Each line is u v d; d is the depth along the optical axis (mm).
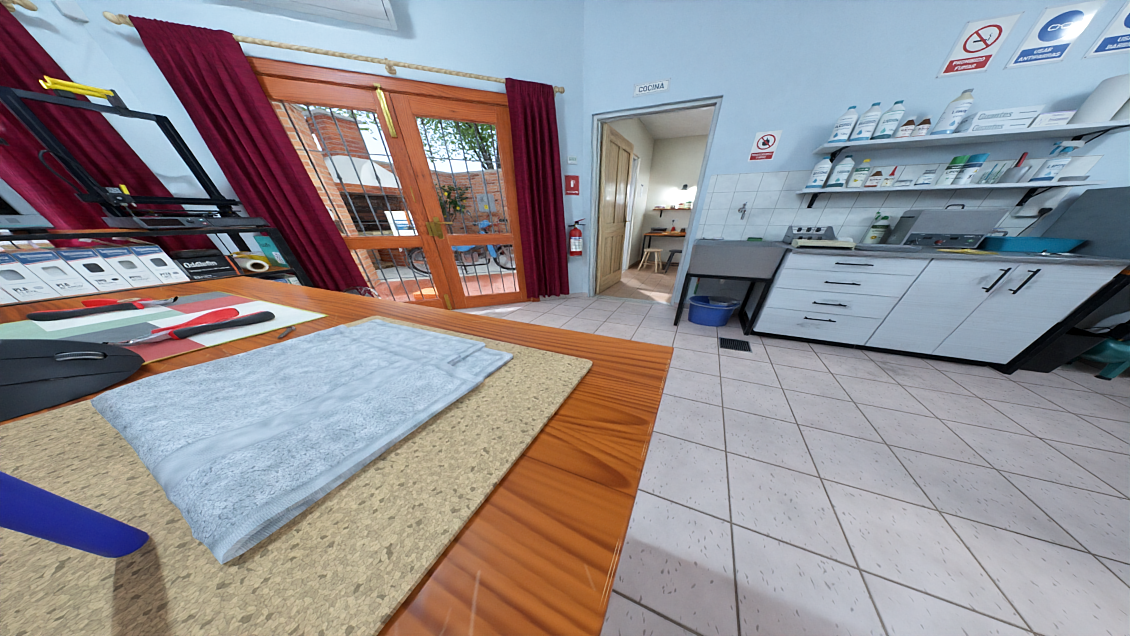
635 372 257
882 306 1613
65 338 326
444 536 122
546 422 193
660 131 3749
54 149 1070
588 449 172
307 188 1726
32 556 115
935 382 1481
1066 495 882
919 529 787
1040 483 922
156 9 1295
